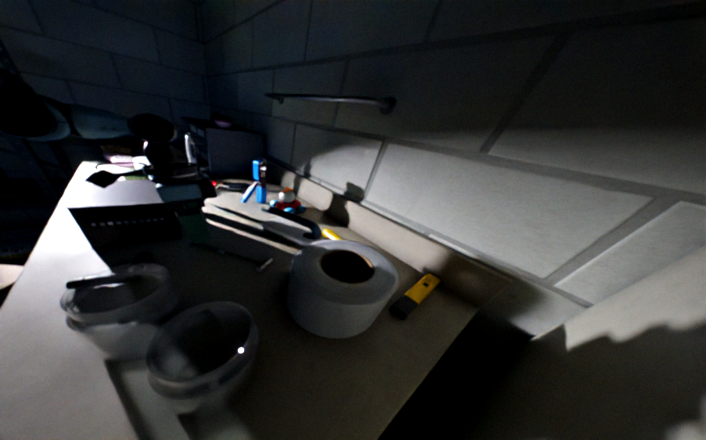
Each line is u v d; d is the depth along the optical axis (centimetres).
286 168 82.1
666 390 13.4
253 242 46.2
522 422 20.7
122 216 35.2
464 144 36.1
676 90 21.1
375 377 24.8
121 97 117.9
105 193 36.7
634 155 23.8
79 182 59.3
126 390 20.1
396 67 41.8
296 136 73.8
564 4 25.0
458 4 32.3
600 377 17.9
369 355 27.1
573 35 25.0
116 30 103.5
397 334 30.7
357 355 26.9
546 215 30.5
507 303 36.7
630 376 16.0
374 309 25.5
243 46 87.8
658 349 16.0
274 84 76.8
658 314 18.6
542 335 32.1
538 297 33.3
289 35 63.9
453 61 34.5
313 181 70.8
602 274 27.6
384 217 50.9
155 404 19.5
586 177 26.9
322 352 26.5
